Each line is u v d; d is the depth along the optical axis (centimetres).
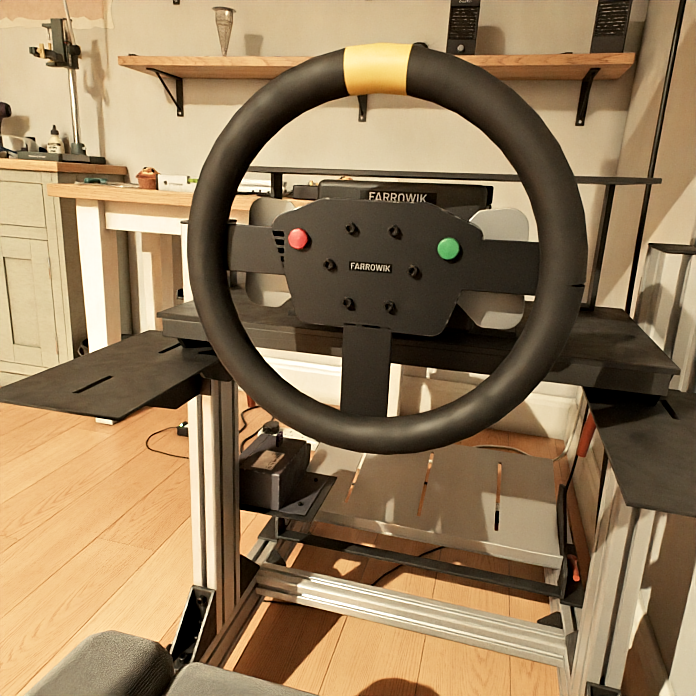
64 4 183.0
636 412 52.5
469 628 90.3
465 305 45.3
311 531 134.2
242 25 186.8
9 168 183.4
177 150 203.8
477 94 37.3
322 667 97.4
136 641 54.7
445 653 101.6
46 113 214.2
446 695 93.5
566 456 179.1
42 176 182.5
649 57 145.1
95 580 115.2
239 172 44.1
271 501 88.4
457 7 154.8
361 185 52.5
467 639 90.9
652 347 54.6
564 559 96.2
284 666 97.2
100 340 176.7
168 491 148.1
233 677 54.3
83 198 159.7
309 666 97.5
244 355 47.4
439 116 177.6
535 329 40.4
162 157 206.1
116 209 166.3
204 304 46.7
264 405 47.7
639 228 75.5
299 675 95.7
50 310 195.0
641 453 44.3
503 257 41.2
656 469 41.8
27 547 124.3
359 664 98.4
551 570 108.3
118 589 113.2
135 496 145.1
